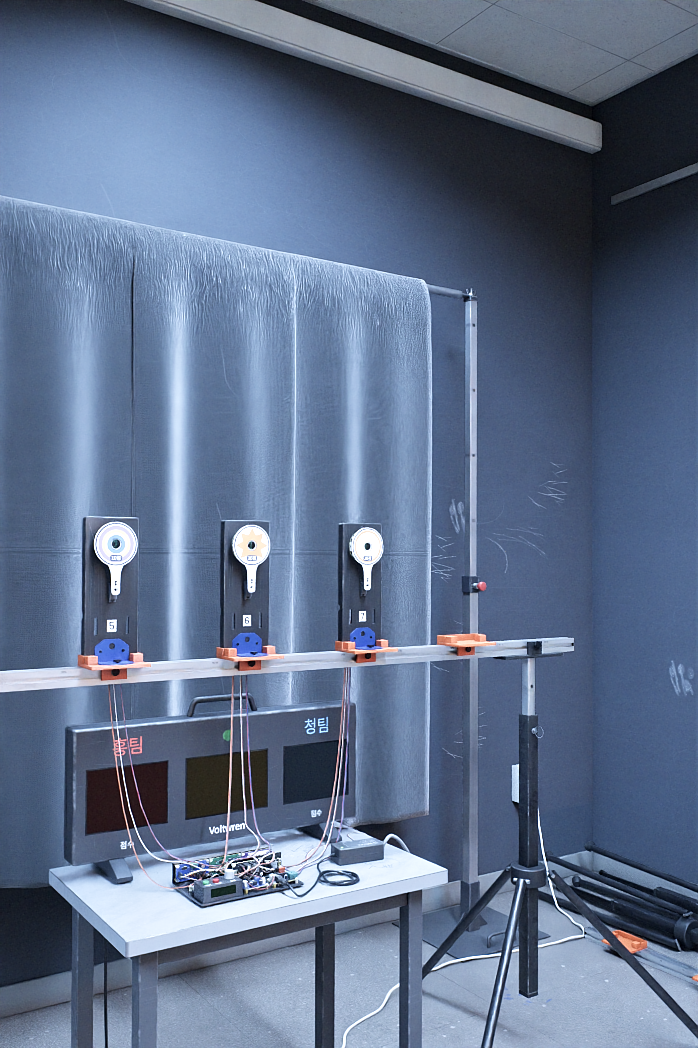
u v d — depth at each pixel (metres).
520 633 3.367
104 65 2.581
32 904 2.444
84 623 1.652
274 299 2.576
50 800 2.214
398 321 2.798
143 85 2.640
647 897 2.939
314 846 1.940
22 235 2.218
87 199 2.550
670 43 3.162
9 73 2.445
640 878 3.351
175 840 1.815
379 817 2.739
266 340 2.562
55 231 2.260
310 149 2.929
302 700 2.639
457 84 3.186
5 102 2.439
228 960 2.729
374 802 2.737
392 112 3.100
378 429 2.760
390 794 2.753
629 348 3.439
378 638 1.984
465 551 2.990
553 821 3.439
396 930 2.962
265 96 2.847
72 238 2.281
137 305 2.365
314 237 2.932
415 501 2.829
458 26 3.066
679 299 3.265
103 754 1.742
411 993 1.792
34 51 2.480
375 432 2.757
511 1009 2.451
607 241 3.531
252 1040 2.289
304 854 1.888
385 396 2.768
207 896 1.605
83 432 2.292
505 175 3.362
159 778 1.799
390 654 1.989
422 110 3.167
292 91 2.898
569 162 3.535
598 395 3.556
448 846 3.178
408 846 3.089
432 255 3.180
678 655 3.246
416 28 3.079
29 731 2.203
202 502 2.480
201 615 2.473
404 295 2.816
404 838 3.081
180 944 1.508
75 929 1.764
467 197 3.266
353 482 2.703
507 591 3.337
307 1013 2.425
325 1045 2.039
